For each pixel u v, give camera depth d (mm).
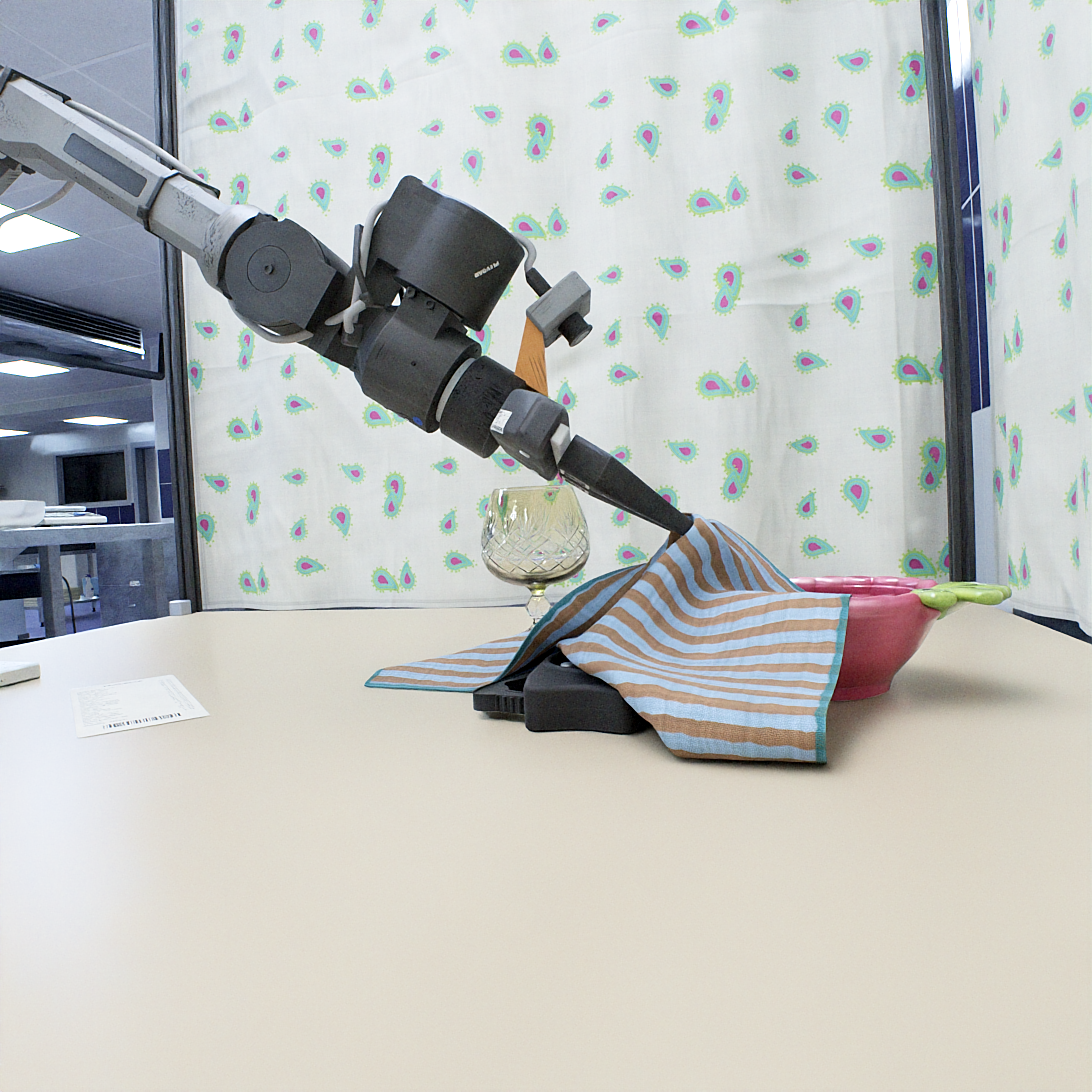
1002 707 349
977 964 158
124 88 2799
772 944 172
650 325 802
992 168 667
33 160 432
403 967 170
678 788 274
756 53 758
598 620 419
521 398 362
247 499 945
